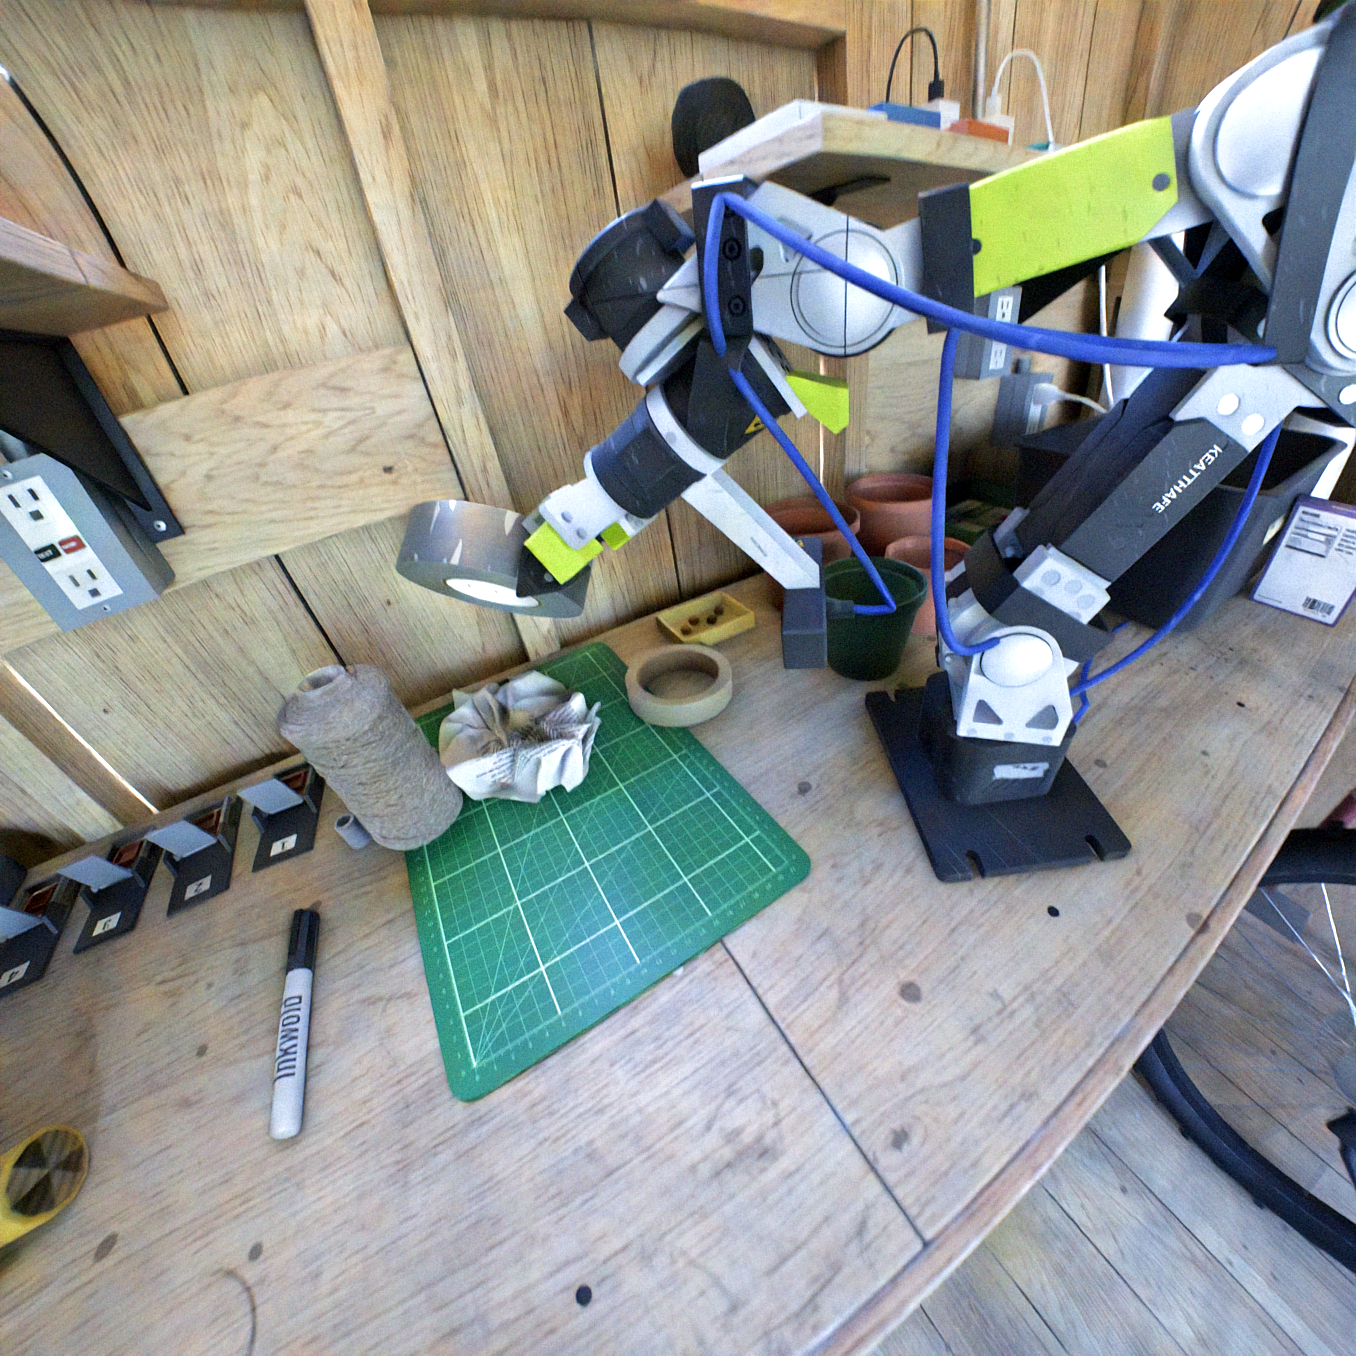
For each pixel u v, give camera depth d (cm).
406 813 32.5
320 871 35.3
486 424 42.7
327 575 45.5
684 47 38.2
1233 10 53.4
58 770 35.9
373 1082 23.8
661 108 40.1
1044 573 23.6
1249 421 17.9
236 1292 16.7
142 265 28.6
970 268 17.4
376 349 36.5
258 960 29.7
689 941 28.6
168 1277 17.1
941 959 26.4
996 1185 18.4
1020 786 32.4
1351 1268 53.3
